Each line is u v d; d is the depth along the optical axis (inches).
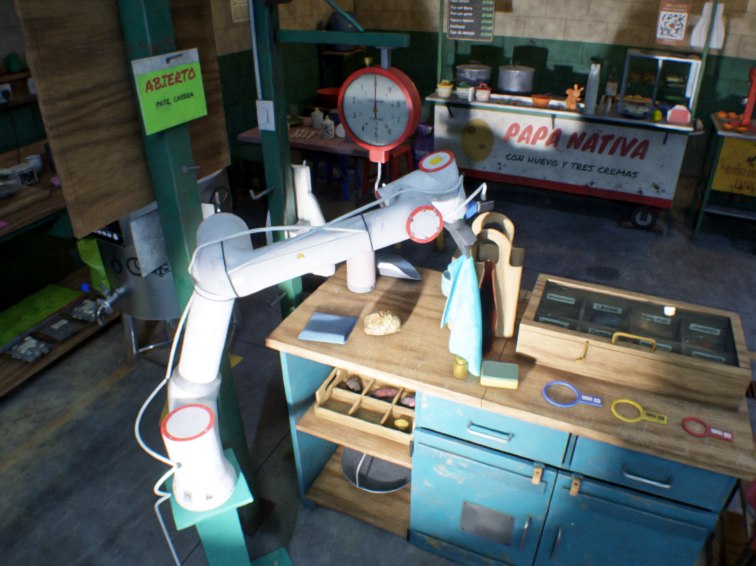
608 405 52.11
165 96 46.67
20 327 105.91
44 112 39.97
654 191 154.09
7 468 83.30
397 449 66.31
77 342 104.08
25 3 36.36
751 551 54.78
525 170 167.31
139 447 88.43
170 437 44.58
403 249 151.51
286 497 80.44
